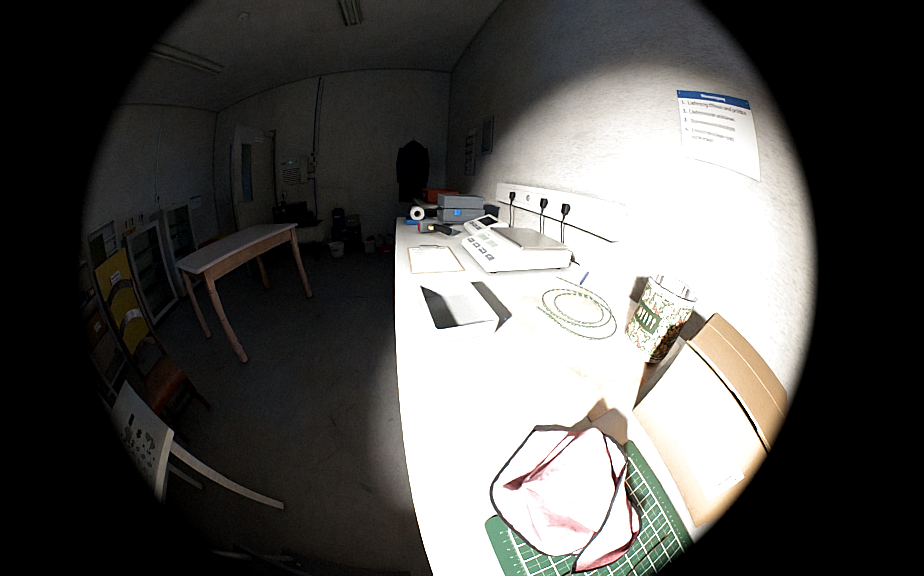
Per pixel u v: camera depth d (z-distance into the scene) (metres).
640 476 0.084
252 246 1.135
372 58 1.866
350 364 1.223
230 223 2.528
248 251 1.099
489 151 1.602
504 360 0.318
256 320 1.425
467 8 0.917
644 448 0.122
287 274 2.304
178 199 1.248
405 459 0.707
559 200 0.840
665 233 0.415
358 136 2.642
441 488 0.137
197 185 1.658
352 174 2.867
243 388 0.800
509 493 0.119
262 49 0.778
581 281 0.574
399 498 0.513
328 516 0.334
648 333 0.260
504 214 1.494
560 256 0.643
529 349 0.339
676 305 0.211
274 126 2.157
